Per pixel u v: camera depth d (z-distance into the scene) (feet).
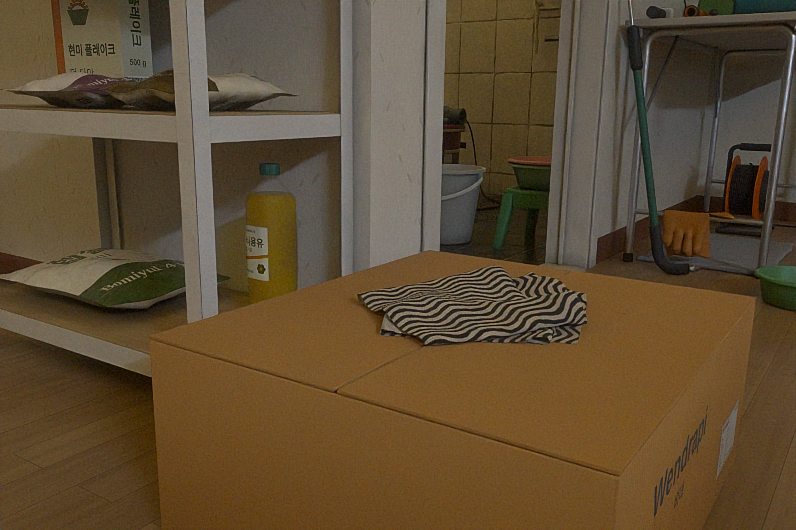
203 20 3.079
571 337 2.642
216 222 4.811
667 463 2.136
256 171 4.525
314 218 4.332
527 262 7.499
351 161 4.048
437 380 2.233
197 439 2.558
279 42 4.234
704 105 10.536
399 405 2.048
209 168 3.215
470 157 12.944
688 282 6.762
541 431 1.901
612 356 2.465
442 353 2.470
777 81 10.107
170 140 3.206
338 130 3.927
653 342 2.614
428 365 2.357
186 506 2.665
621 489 1.732
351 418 2.134
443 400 2.086
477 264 3.804
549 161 8.538
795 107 10.045
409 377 2.254
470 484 1.939
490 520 1.924
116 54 4.401
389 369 2.318
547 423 1.948
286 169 4.384
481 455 1.902
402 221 4.381
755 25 6.561
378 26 3.920
